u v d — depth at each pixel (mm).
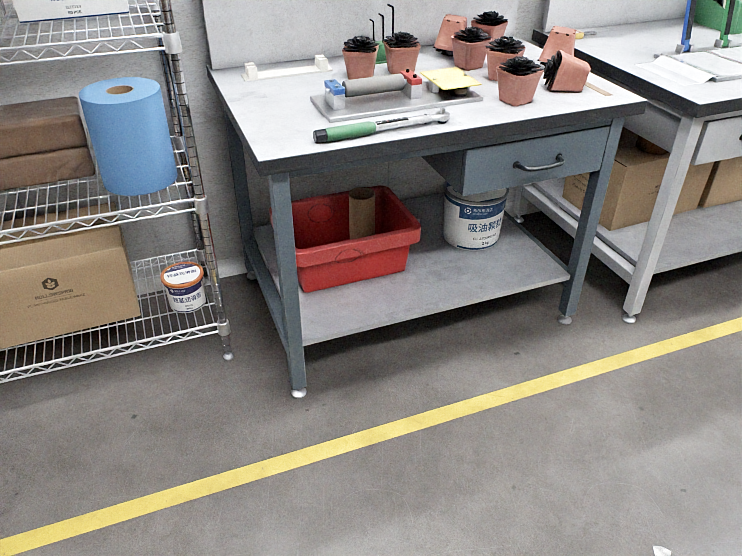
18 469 1563
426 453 1606
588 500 1496
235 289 2168
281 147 1337
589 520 1453
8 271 1598
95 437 1645
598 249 2085
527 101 1545
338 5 1781
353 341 1952
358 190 1950
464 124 1442
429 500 1495
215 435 1651
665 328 2007
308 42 1808
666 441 1639
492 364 1871
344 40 1843
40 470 1561
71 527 1434
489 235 2003
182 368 1854
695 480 1542
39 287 1656
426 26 1912
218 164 2030
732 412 1721
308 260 1729
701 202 2261
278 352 1911
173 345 1935
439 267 1953
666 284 2199
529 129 1489
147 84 1540
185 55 1808
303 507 1478
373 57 1635
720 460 1591
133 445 1624
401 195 2364
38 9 1385
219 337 1966
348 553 1386
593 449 1618
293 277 1517
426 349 1924
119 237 1723
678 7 2213
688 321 2035
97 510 1470
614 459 1593
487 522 1448
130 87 1530
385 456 1598
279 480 1539
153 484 1529
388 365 1866
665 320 2039
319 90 1623
